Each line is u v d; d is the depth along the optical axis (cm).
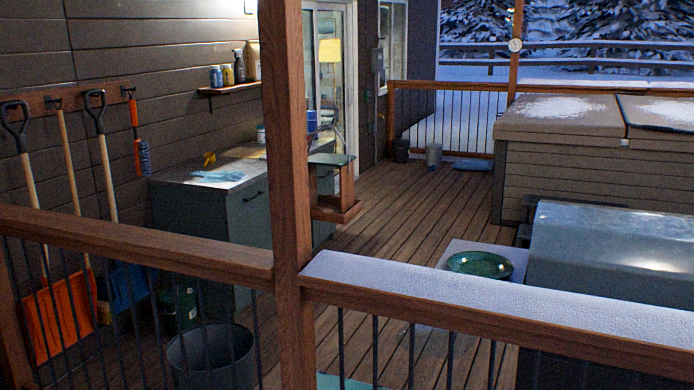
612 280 160.6
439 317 145.8
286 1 134.5
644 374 164.6
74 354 287.1
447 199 554.1
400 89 757.3
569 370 174.4
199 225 315.7
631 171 420.7
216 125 378.2
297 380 171.6
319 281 153.1
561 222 173.4
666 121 429.6
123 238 185.8
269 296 362.3
